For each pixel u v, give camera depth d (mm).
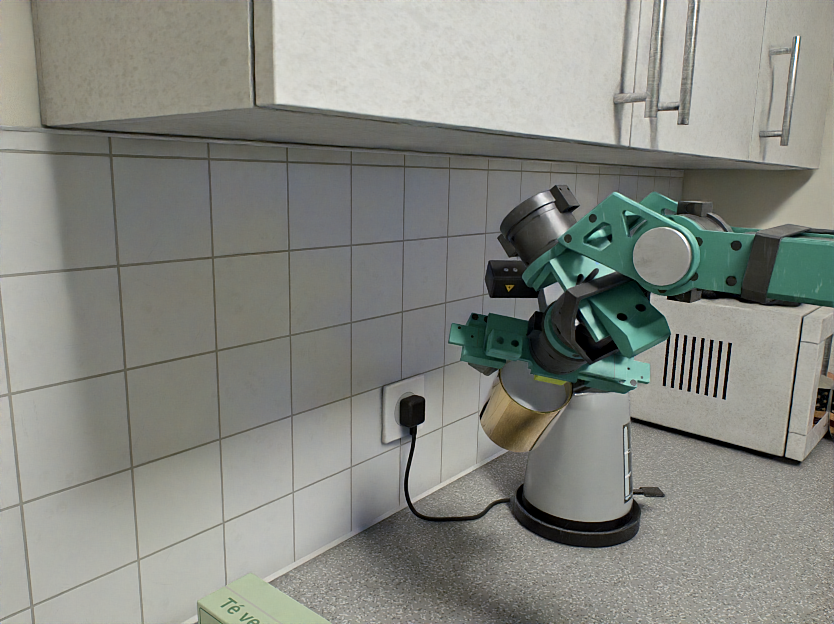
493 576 827
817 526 963
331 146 801
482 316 652
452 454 1078
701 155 895
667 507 1011
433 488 1049
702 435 1264
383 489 955
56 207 565
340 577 819
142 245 628
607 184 1378
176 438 685
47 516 596
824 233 467
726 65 920
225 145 681
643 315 501
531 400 780
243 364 737
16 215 543
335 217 811
